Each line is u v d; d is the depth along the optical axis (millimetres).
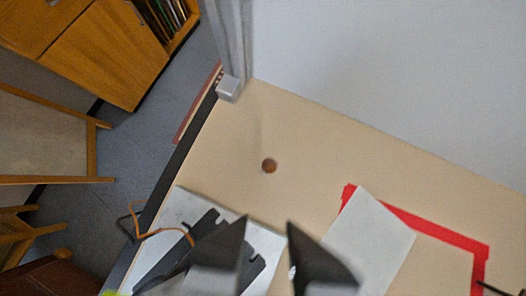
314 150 268
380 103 220
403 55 147
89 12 625
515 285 214
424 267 222
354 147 271
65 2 546
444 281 217
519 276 218
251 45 226
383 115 240
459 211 244
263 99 291
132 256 224
